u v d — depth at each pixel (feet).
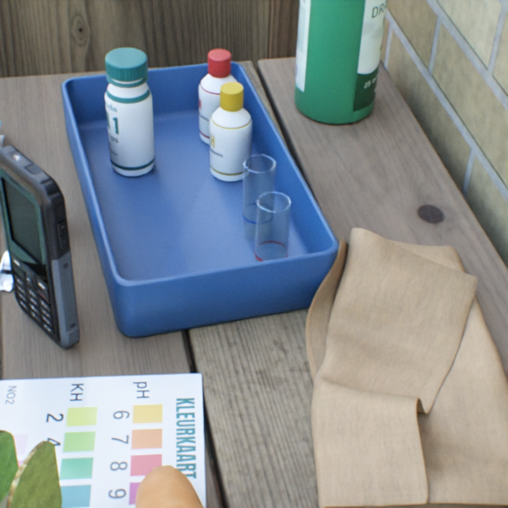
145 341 2.180
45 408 2.023
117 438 1.970
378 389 2.039
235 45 3.842
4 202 2.026
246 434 1.992
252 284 2.164
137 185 2.590
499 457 1.914
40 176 1.896
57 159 2.689
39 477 1.591
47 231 1.929
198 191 2.578
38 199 1.892
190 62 3.848
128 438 1.970
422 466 1.833
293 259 2.153
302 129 2.838
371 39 2.710
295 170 2.403
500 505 1.867
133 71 2.425
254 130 2.713
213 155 2.579
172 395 2.057
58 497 1.689
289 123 2.860
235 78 2.808
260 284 2.170
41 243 1.970
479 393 2.018
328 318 2.222
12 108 2.871
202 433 1.984
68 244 1.968
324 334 2.201
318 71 2.762
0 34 3.628
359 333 2.184
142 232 2.444
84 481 1.892
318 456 1.885
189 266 2.353
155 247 2.402
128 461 1.928
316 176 2.667
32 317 2.179
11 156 1.944
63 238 1.948
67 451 1.943
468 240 2.479
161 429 1.989
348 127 2.853
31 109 2.871
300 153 2.747
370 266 2.217
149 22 3.711
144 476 1.903
